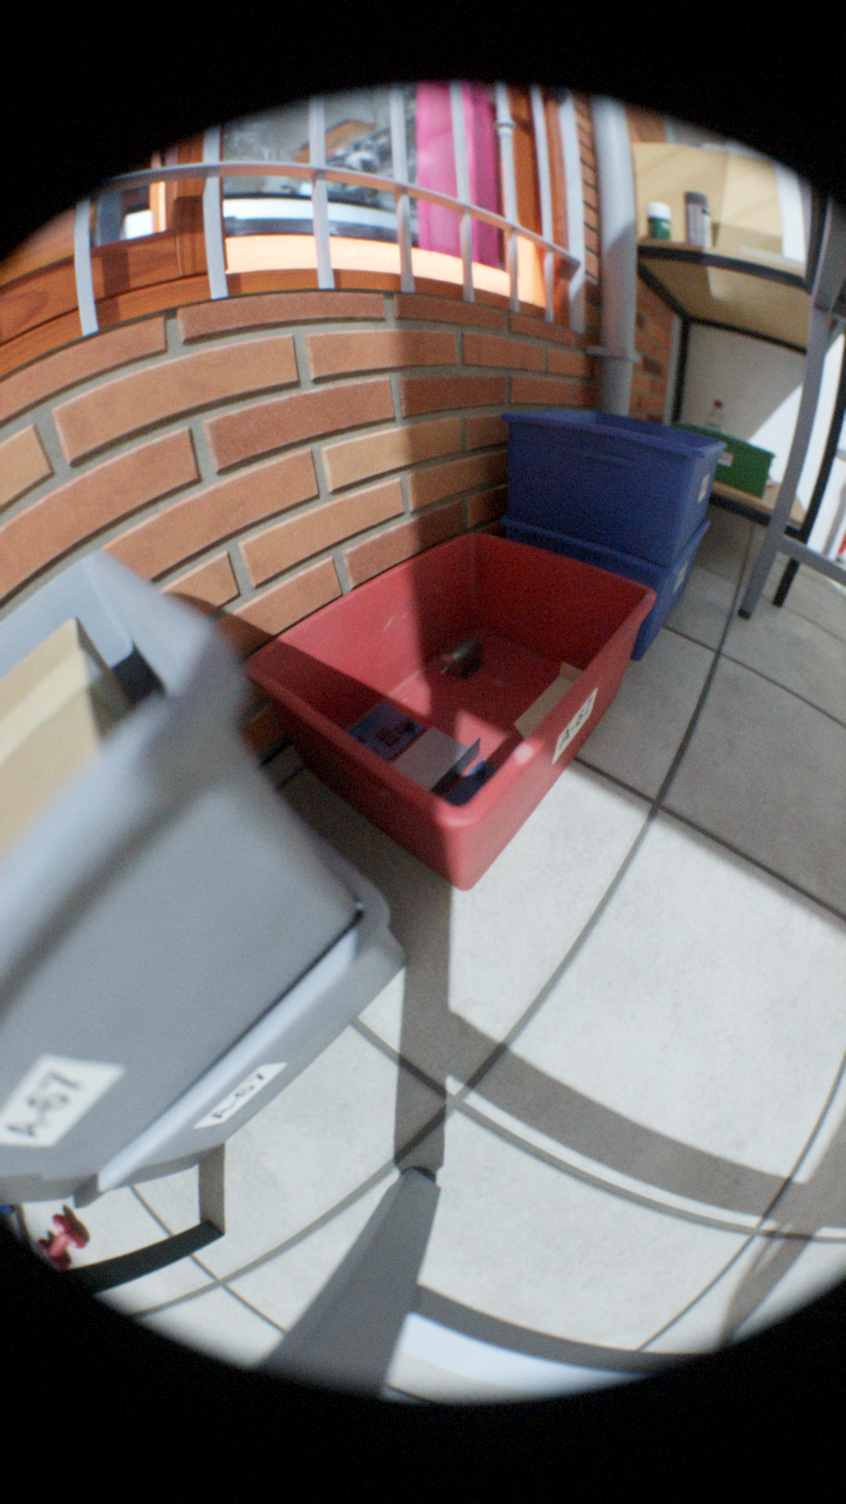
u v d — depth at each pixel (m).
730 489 0.709
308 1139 0.232
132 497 0.227
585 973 0.340
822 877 0.362
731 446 0.651
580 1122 0.243
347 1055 0.294
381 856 0.431
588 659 0.572
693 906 0.370
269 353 0.234
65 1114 0.059
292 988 0.331
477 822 0.260
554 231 0.316
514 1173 0.213
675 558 0.496
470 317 0.353
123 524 0.236
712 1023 0.285
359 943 0.206
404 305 0.284
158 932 0.095
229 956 0.131
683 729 0.532
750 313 0.493
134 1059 0.096
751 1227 0.106
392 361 0.334
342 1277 0.059
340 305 0.240
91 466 0.181
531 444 0.471
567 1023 0.309
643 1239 0.137
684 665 0.623
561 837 0.437
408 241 0.216
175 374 0.185
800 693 0.574
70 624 0.176
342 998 0.253
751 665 0.623
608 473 0.439
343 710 0.526
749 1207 0.127
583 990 0.329
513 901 0.393
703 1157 0.190
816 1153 0.141
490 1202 0.192
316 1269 0.123
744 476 0.682
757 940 0.332
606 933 0.364
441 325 0.340
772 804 0.440
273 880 0.137
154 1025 0.103
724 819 0.434
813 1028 0.248
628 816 0.448
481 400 0.474
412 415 0.409
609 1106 0.249
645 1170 0.196
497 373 0.462
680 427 0.702
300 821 0.258
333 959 0.199
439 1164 0.222
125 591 0.123
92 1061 0.076
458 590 0.600
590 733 0.522
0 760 0.100
